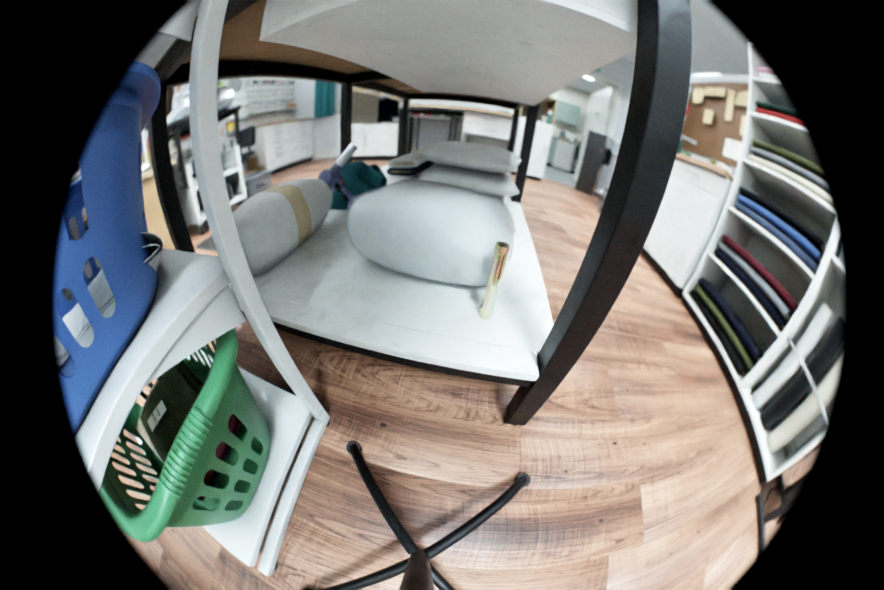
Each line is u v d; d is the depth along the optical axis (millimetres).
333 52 270
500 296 540
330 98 2942
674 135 128
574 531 320
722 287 915
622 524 306
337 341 441
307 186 599
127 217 69
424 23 194
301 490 348
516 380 422
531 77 417
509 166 685
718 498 238
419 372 633
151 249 148
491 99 1545
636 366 692
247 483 271
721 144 699
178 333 139
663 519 277
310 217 619
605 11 83
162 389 243
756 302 469
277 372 558
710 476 314
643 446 462
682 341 811
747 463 266
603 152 2644
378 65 411
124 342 80
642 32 77
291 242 564
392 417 526
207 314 184
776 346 312
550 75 360
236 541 167
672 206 1110
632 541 261
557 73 333
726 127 575
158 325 120
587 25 117
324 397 535
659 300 1063
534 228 1528
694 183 851
